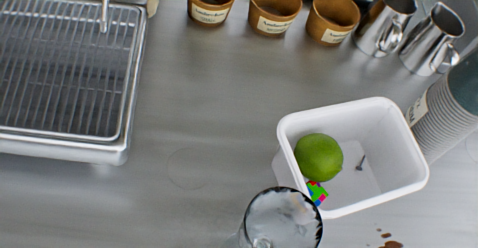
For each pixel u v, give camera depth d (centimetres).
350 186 64.7
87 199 55.6
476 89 53.1
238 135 65.0
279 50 74.5
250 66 71.6
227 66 70.6
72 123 54.0
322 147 56.7
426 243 62.9
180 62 69.1
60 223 53.3
